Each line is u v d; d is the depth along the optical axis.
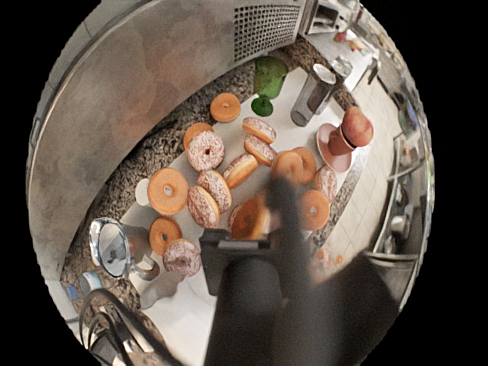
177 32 0.134
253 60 0.446
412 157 1.186
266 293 0.089
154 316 0.149
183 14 0.114
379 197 1.115
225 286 0.103
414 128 0.886
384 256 0.638
